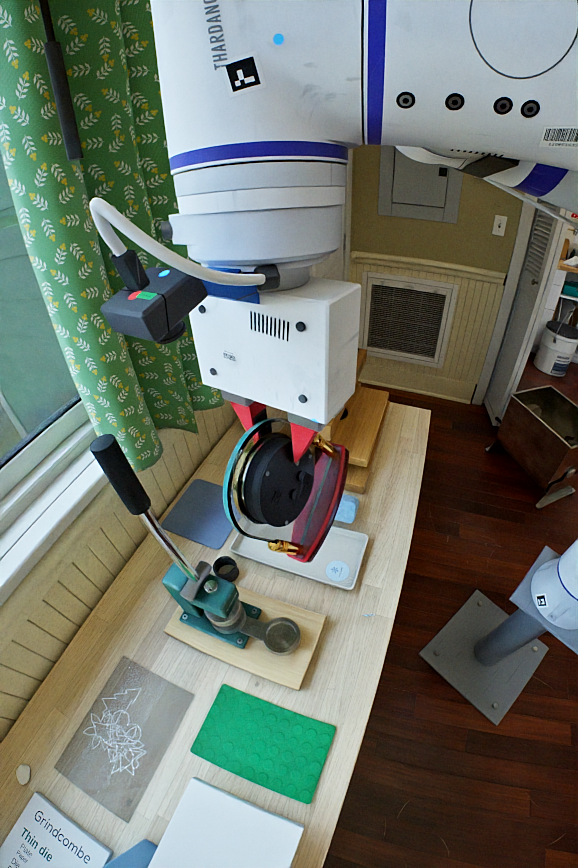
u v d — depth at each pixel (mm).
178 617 566
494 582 1349
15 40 176
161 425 628
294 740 425
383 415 985
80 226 316
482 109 107
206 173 135
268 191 140
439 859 628
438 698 1015
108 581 647
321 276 1554
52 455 550
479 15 77
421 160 263
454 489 1770
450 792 772
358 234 1921
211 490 822
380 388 2509
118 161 337
